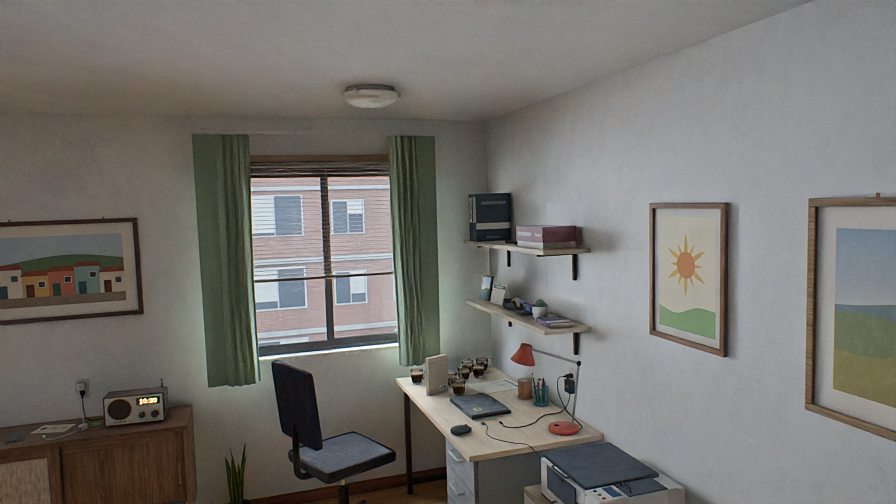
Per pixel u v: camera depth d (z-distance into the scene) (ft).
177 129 11.746
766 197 6.529
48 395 11.318
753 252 6.733
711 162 7.262
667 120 7.965
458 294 13.770
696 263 7.541
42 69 7.740
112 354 11.617
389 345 13.257
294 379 10.440
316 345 12.947
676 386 8.063
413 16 6.008
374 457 11.021
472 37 6.825
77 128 11.215
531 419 10.403
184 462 11.016
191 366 12.075
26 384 11.196
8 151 10.897
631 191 8.774
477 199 12.319
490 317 14.052
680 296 7.849
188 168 11.848
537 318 10.420
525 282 12.239
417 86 9.539
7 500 10.124
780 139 6.324
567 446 9.509
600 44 7.291
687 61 7.559
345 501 11.380
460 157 13.596
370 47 7.128
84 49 6.863
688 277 7.689
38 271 11.117
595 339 9.883
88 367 11.501
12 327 11.074
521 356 9.785
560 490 8.143
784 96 6.251
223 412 12.317
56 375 11.341
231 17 5.877
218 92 9.564
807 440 6.200
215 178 11.622
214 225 11.647
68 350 11.379
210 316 11.718
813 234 5.917
